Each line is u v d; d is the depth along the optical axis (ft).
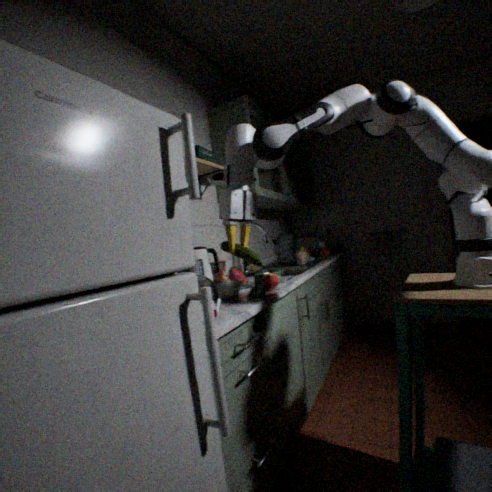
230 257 6.230
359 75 7.555
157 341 1.568
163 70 4.807
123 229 1.446
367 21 5.354
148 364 1.487
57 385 1.046
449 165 2.261
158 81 4.669
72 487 1.016
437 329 7.876
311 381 4.751
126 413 1.315
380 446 3.879
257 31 5.500
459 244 2.359
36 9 2.811
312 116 2.222
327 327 6.250
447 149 2.244
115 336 1.329
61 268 1.131
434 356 6.386
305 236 9.985
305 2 4.778
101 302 1.285
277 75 7.306
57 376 1.053
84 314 1.200
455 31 5.655
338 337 7.335
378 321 8.839
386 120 2.375
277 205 7.700
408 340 2.274
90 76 3.462
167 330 1.649
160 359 1.570
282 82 7.696
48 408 0.999
